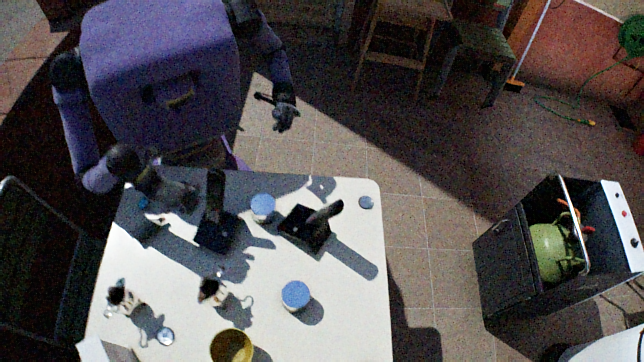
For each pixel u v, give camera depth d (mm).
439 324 1554
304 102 2260
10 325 702
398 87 2482
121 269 799
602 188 1211
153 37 727
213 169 778
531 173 2196
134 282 787
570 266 1190
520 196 2066
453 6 2298
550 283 1233
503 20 2187
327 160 2015
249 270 856
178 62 748
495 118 2458
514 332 1561
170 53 730
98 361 524
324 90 2353
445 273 1710
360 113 2271
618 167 2416
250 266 862
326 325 804
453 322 1566
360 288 869
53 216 1154
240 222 927
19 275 787
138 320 737
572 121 2636
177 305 776
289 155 1999
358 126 2201
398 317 1554
